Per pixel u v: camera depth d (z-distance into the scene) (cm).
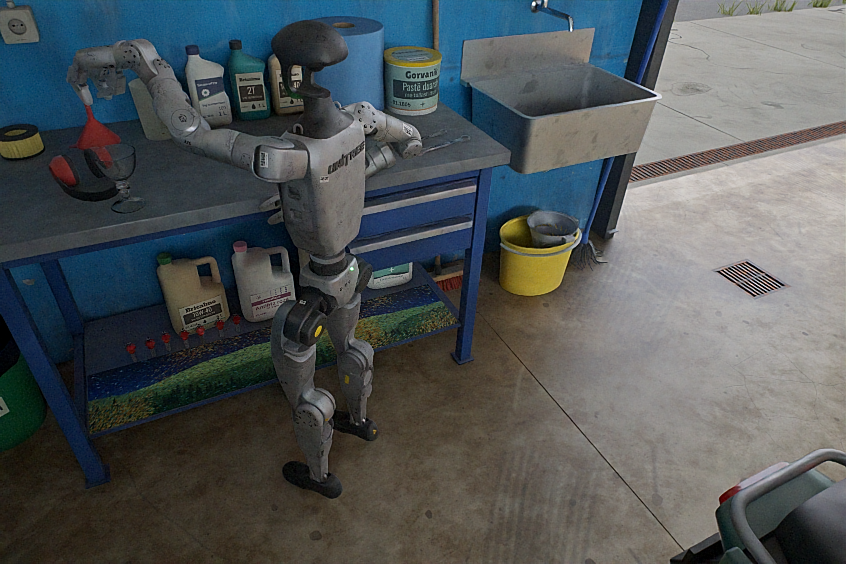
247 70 174.1
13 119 167.1
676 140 406.6
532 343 233.4
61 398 155.1
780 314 253.3
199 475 180.1
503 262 253.9
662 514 174.4
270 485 178.1
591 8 232.4
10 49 157.8
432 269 272.3
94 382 184.8
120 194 142.8
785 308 256.8
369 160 143.6
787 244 300.0
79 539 162.5
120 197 141.6
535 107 239.8
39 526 165.2
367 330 208.7
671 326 244.5
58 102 169.7
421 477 182.0
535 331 239.3
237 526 167.1
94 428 170.4
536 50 231.4
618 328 242.4
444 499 176.1
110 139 163.9
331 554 161.4
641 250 291.1
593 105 245.8
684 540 167.9
